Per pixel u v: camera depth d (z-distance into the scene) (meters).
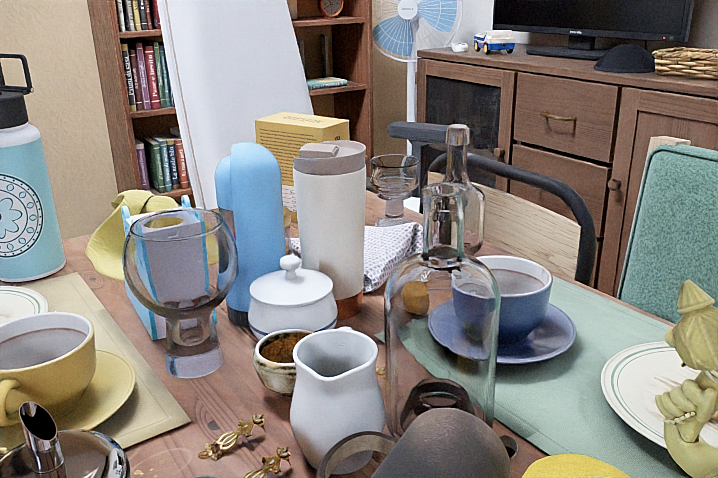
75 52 2.324
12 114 0.807
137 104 2.246
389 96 3.129
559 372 0.635
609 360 0.622
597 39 2.282
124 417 0.583
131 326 0.748
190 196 2.696
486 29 2.709
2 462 0.345
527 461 0.529
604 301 0.774
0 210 0.825
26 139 0.819
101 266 0.902
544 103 1.941
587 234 0.898
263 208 0.692
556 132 1.927
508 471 0.454
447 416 0.458
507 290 0.720
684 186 0.787
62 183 2.431
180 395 0.622
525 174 0.982
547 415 0.576
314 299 0.645
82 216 2.507
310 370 0.482
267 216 0.698
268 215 0.698
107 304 0.800
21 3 2.190
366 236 0.900
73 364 0.548
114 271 0.887
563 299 0.779
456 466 0.413
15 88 0.842
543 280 0.680
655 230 0.826
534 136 2.001
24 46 2.232
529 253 1.014
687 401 0.314
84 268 0.901
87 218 2.520
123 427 0.570
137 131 2.499
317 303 0.650
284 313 0.641
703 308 0.305
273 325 0.644
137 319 0.763
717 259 0.760
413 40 2.690
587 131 1.835
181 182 2.402
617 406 0.555
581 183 1.891
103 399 0.588
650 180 0.827
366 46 2.635
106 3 2.068
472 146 2.448
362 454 0.508
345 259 0.723
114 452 0.354
